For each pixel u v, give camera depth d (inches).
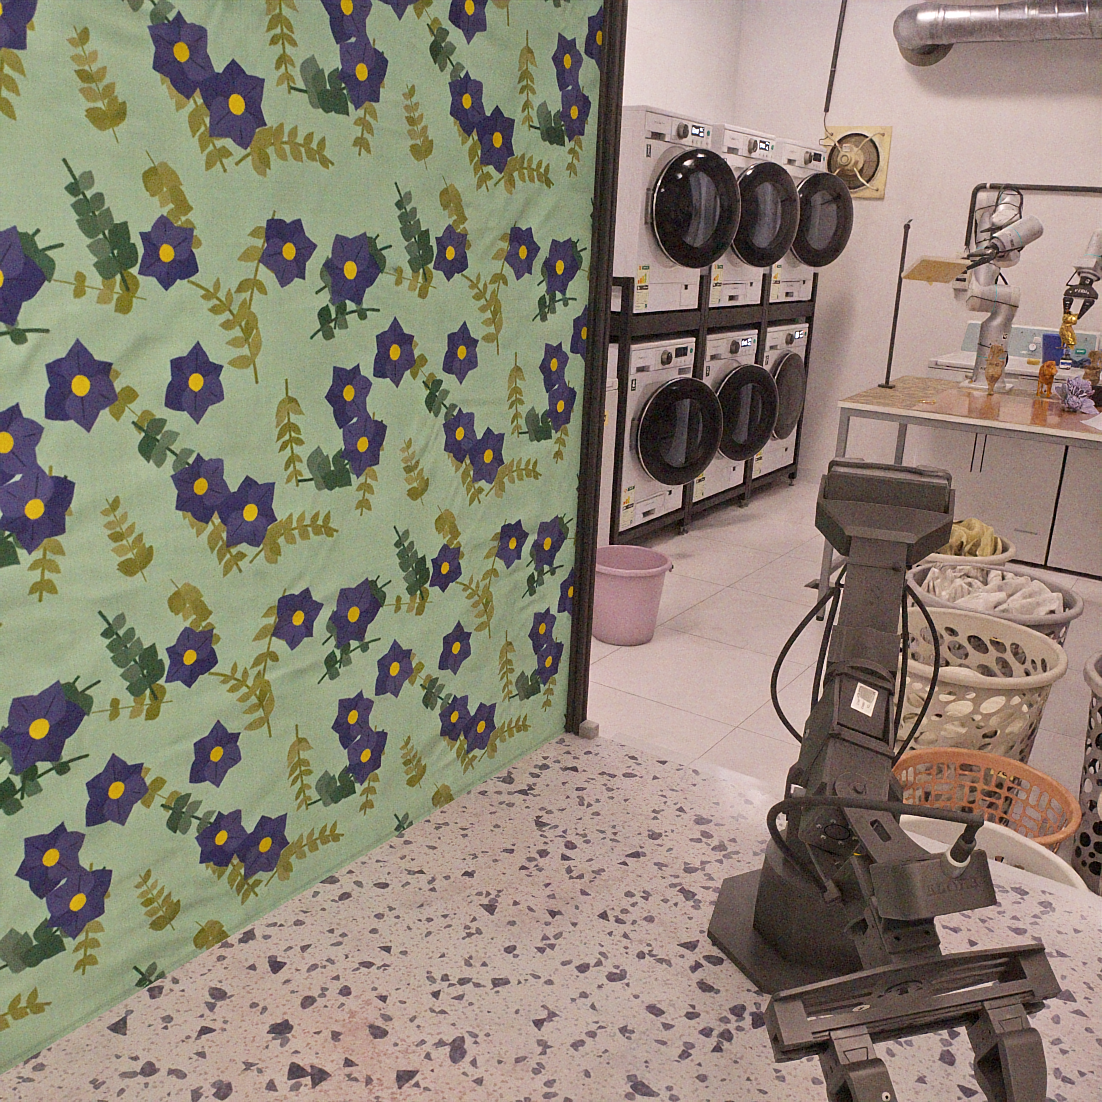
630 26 208.24
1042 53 212.28
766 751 124.55
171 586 32.37
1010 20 198.96
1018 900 41.49
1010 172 220.79
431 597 42.89
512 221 42.16
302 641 37.45
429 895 40.35
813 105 240.74
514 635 48.38
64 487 28.77
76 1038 32.32
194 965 35.87
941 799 100.71
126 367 29.57
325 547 37.43
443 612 43.74
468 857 42.91
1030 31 198.14
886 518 31.18
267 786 37.48
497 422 44.08
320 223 34.20
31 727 29.40
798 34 238.97
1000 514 201.56
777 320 246.86
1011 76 216.48
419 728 44.01
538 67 41.47
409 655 42.50
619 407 180.96
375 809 42.73
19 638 28.57
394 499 39.87
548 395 46.68
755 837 45.24
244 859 37.27
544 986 35.76
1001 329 175.43
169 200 29.56
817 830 24.61
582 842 44.33
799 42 239.26
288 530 35.84
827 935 36.20
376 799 42.65
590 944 37.99
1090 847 98.97
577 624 52.21
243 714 35.86
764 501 240.46
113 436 29.68
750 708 135.66
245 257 32.09
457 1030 33.59
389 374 38.27
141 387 30.09
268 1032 33.07
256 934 37.63
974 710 96.68
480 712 47.42
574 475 49.74
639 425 184.34
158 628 32.29
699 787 49.14
